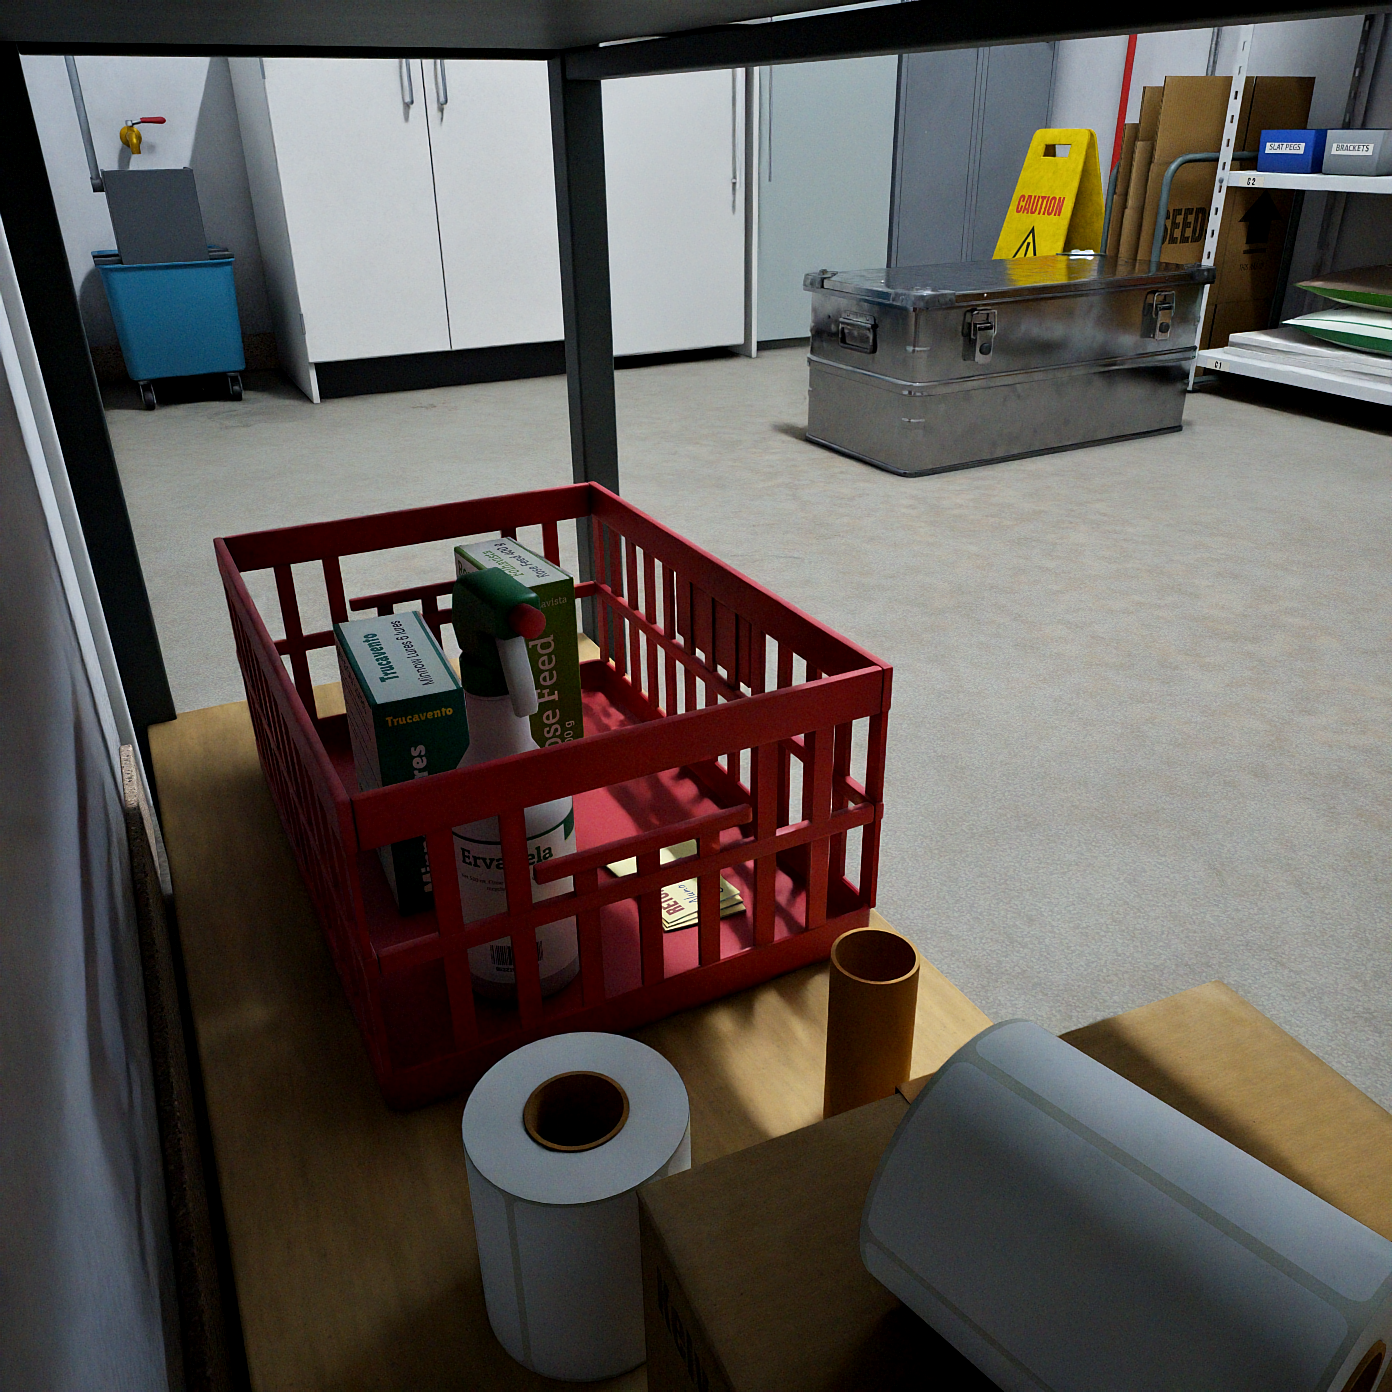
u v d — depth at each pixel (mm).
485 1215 450
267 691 722
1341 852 1136
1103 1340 251
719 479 2334
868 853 695
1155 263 2590
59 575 925
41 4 537
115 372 3269
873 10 582
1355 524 2038
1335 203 3005
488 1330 493
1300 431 2636
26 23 635
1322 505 2138
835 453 2506
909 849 1148
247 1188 560
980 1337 274
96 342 3230
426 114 2851
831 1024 561
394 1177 565
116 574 936
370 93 2771
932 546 1957
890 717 1401
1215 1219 255
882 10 576
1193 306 2520
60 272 839
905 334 2235
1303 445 2525
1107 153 3647
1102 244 3020
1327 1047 899
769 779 626
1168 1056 412
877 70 3422
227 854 817
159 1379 485
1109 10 455
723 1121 595
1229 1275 245
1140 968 985
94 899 651
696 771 899
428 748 707
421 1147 582
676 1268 339
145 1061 720
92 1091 486
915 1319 323
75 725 773
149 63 3036
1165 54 3386
